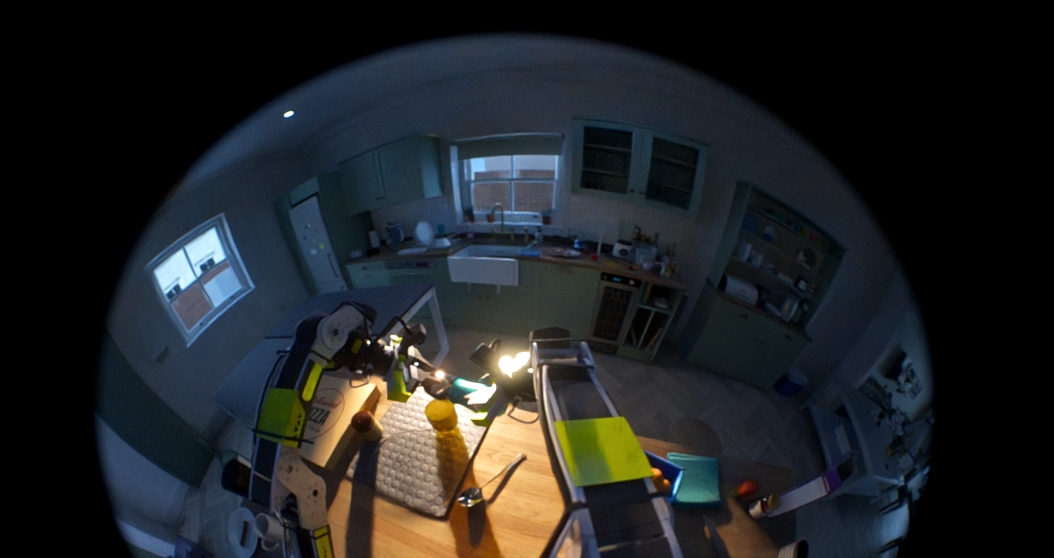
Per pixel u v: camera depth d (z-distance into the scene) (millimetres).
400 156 1136
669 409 1822
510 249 1955
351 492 564
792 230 732
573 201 1547
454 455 640
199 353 1250
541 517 539
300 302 2466
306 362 251
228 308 1451
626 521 148
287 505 252
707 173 870
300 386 241
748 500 506
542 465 625
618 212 1512
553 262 1596
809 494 319
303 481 244
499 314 2188
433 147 1176
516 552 486
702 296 1790
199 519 948
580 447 201
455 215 1902
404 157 1148
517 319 2182
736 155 563
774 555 370
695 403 1857
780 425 1658
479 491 577
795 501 362
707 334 1775
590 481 174
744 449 1541
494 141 1183
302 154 999
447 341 2184
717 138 512
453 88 574
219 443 1550
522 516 541
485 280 1880
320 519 269
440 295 2154
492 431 691
